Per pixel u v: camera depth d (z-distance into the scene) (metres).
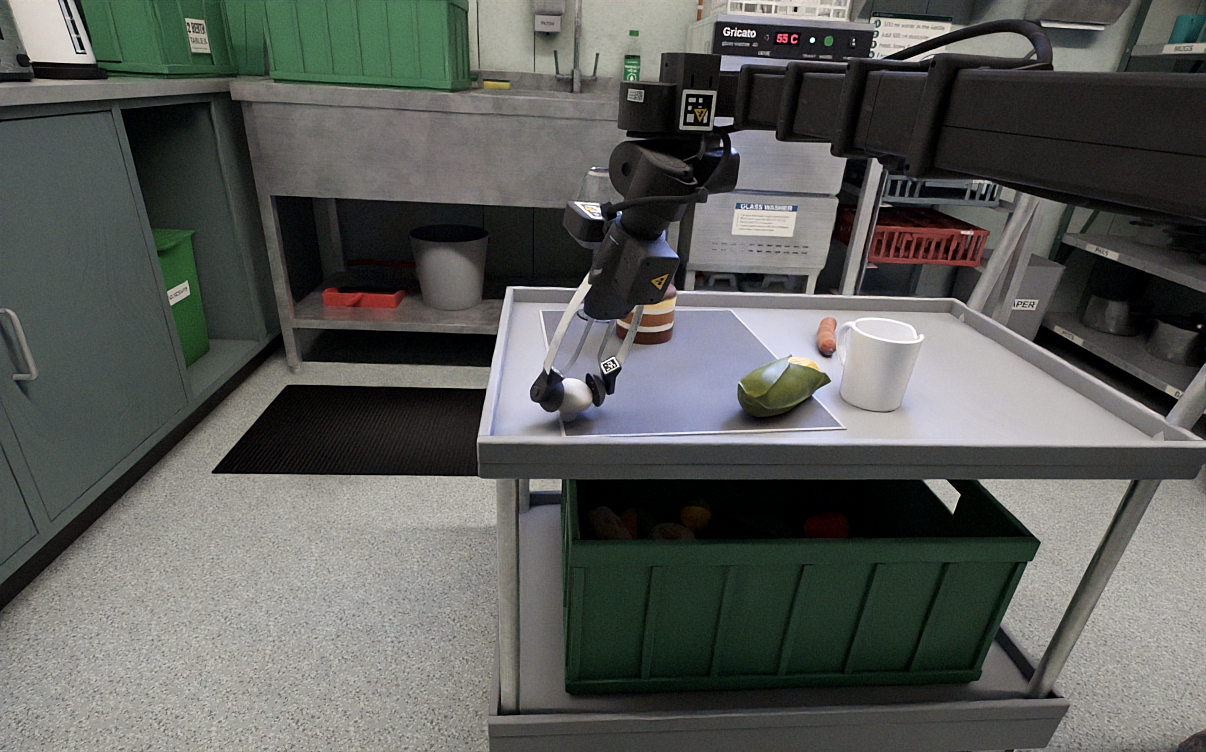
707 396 0.789
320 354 2.309
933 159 0.327
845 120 0.381
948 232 2.118
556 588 1.059
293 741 1.006
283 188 1.875
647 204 0.517
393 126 1.812
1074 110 0.258
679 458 0.652
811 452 0.660
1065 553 1.520
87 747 0.981
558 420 0.721
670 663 0.867
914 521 1.067
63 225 1.264
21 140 1.162
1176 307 2.566
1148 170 0.234
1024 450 0.679
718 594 0.817
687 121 0.518
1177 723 1.119
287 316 2.065
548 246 2.601
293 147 1.827
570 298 1.078
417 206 2.511
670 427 0.715
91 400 1.353
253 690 1.083
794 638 0.863
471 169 1.872
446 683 1.114
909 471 0.681
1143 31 2.335
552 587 1.061
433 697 1.089
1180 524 1.649
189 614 1.221
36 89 1.167
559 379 0.660
